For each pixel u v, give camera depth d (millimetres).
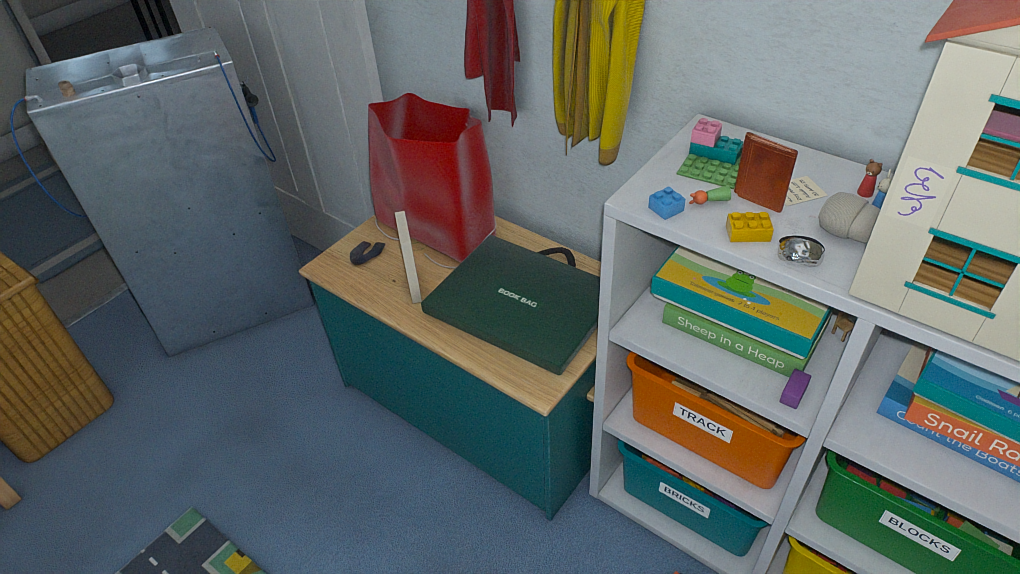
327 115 1969
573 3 1270
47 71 1728
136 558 1702
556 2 1270
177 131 1771
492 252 1698
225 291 2120
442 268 1717
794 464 1461
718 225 1105
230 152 1867
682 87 1348
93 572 1692
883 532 1272
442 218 1655
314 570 1672
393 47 1784
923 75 1082
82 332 2261
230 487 1840
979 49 719
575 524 1726
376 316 1619
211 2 1993
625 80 1335
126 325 2275
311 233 2451
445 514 1760
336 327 1842
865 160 1215
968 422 1068
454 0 1569
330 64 1823
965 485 1093
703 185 1179
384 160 1671
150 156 1778
